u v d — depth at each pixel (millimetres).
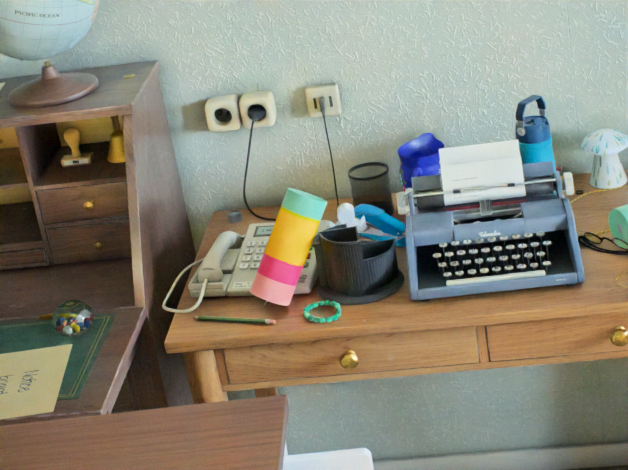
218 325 2544
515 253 2584
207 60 2910
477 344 2516
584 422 3190
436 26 2837
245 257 2695
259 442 1797
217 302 2630
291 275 2534
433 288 2483
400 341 2511
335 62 2887
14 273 2856
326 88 2889
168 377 2745
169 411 1901
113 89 2759
